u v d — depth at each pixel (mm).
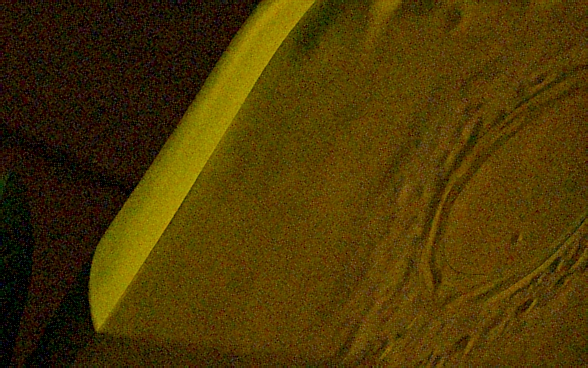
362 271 171
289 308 169
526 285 183
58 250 512
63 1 525
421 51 161
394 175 167
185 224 158
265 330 168
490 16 163
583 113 175
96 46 524
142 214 162
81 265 514
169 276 160
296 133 159
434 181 170
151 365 164
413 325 178
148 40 533
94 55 523
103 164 513
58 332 165
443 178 170
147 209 161
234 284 164
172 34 537
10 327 167
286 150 159
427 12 159
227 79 158
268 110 156
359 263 170
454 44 162
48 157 521
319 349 173
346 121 161
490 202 175
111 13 530
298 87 156
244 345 168
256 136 157
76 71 519
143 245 159
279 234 163
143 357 163
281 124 157
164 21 537
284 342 171
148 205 161
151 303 160
